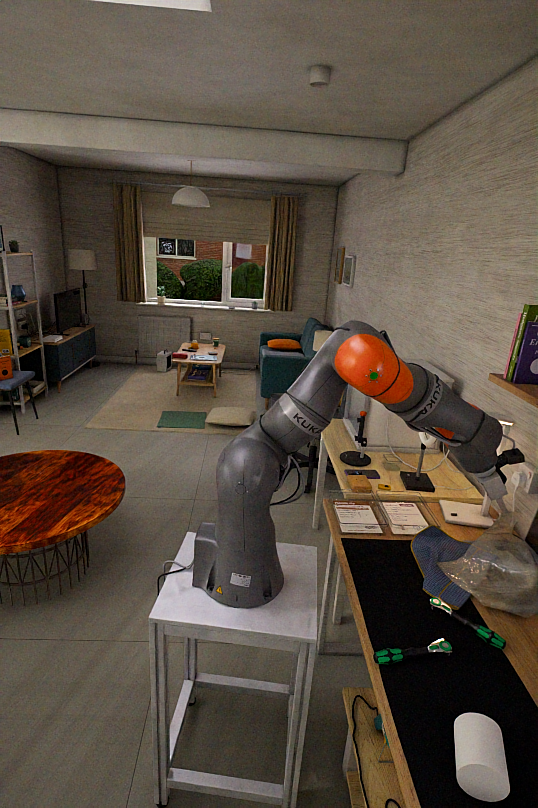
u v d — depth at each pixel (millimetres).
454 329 2362
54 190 5551
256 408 4979
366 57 1886
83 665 1892
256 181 5706
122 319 6220
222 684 1701
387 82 2146
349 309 4836
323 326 5438
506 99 1972
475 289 2162
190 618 1186
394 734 958
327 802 1479
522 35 1616
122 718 1695
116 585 2336
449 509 1792
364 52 1840
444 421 1121
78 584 2326
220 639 1184
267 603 1253
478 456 1202
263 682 1718
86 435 4045
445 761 910
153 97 2616
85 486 2302
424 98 2331
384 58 1884
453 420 1118
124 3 1579
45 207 5332
